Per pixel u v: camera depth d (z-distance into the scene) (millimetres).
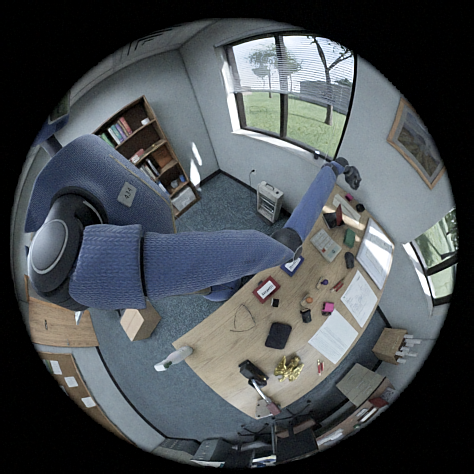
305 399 621
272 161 1161
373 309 376
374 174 403
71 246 68
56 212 51
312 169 857
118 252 109
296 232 402
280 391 328
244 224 1757
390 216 430
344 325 407
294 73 243
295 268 570
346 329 394
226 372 428
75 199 84
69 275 59
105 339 1301
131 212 234
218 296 1277
